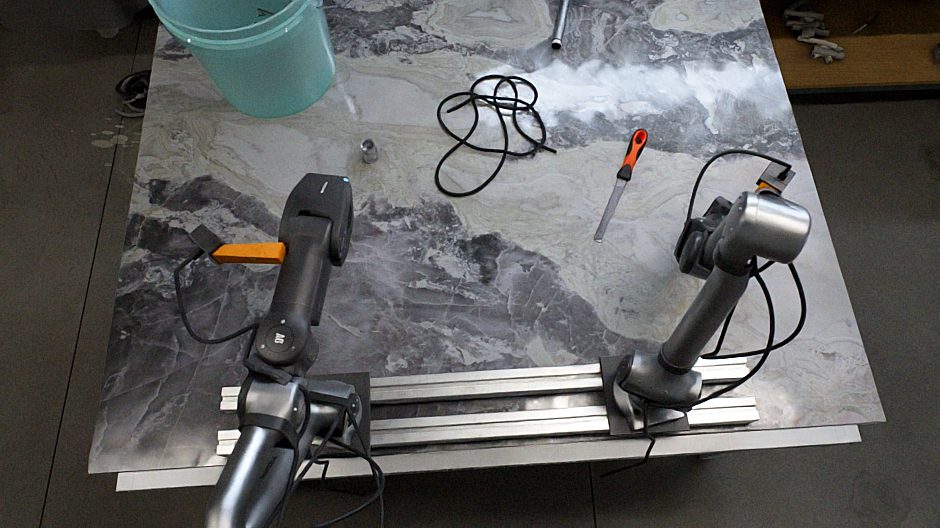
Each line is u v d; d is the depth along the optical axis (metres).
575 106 1.345
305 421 0.766
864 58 2.231
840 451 1.911
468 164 1.293
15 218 2.223
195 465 1.074
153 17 2.558
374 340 1.155
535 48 1.404
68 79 2.448
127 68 2.466
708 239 0.882
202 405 1.112
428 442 1.071
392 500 1.866
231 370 1.136
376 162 1.296
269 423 0.727
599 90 1.360
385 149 1.308
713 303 0.787
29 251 2.175
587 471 1.894
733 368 1.098
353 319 1.170
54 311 2.093
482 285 1.194
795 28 2.257
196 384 1.126
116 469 1.073
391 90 1.363
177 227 1.243
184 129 1.329
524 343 1.151
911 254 2.152
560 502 1.862
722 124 1.326
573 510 1.853
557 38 1.388
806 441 1.086
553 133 1.320
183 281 1.200
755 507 1.853
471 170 1.288
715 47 1.402
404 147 1.309
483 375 1.089
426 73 1.380
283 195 1.269
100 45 2.510
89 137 2.348
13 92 2.427
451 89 1.363
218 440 1.090
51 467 1.909
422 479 1.888
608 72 1.378
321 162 1.297
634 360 0.954
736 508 1.853
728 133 1.317
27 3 1.950
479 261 1.212
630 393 0.987
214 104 1.352
